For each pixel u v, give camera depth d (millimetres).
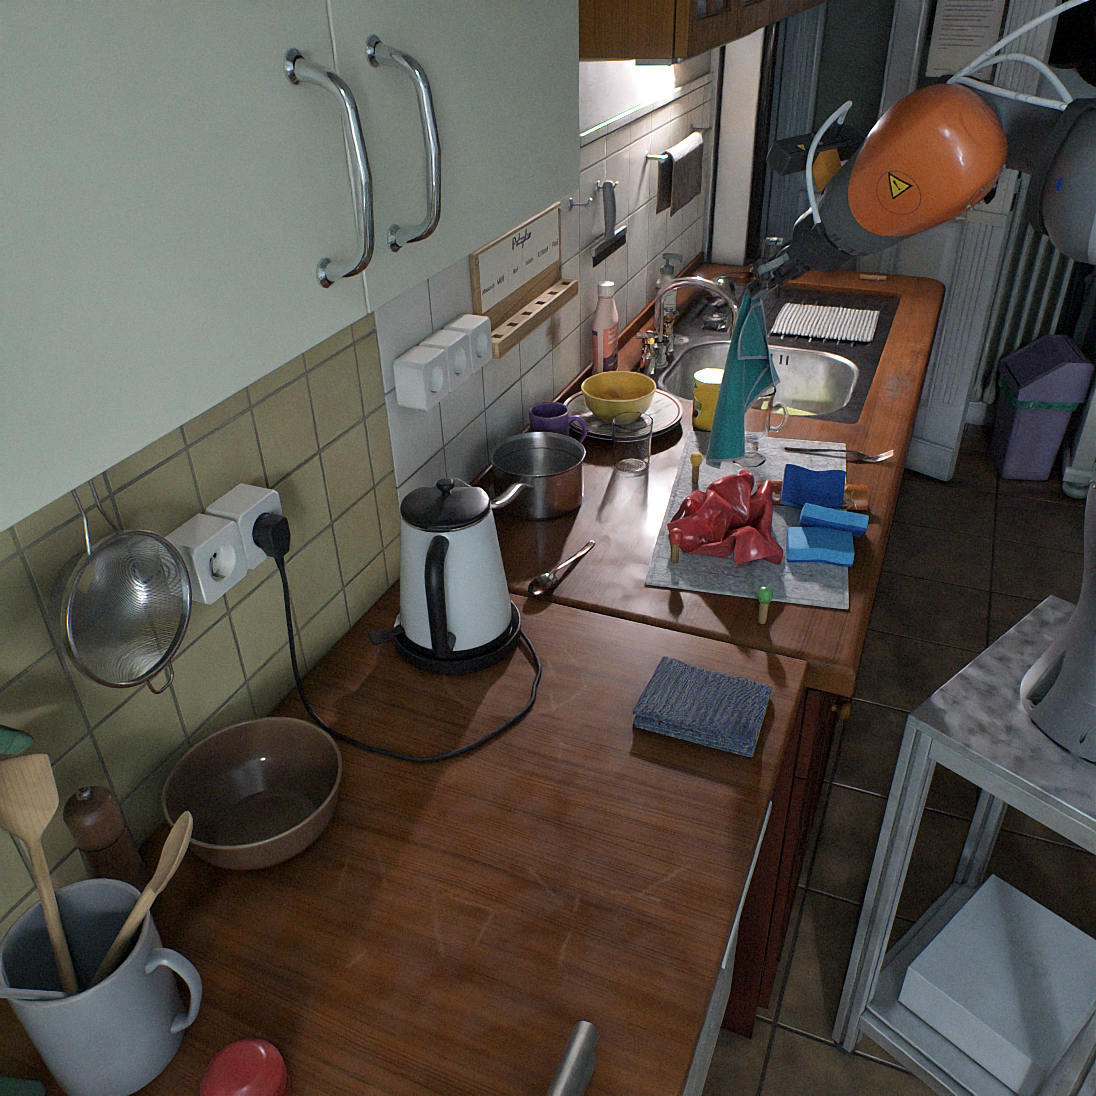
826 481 1600
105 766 990
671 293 2410
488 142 842
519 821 1075
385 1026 876
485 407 1666
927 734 1328
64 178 458
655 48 1401
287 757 1116
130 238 501
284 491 1182
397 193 725
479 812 1087
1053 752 1272
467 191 824
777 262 1138
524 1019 878
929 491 3509
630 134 2078
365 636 1368
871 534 1561
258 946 950
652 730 1181
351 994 904
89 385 495
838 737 2459
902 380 2083
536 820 1075
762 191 2739
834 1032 1760
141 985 790
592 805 1092
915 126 908
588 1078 812
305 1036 870
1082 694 1252
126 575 966
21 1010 750
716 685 1238
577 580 1472
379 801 1105
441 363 1388
